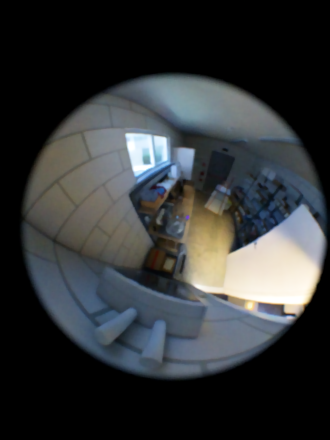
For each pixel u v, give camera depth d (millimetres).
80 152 127
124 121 207
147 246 1483
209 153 2038
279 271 328
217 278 1476
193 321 105
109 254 578
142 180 777
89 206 330
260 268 648
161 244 1842
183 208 1506
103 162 302
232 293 991
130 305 124
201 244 2011
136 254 1110
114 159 369
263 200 1279
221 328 97
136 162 668
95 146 184
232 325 97
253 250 926
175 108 267
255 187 1701
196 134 1394
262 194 1356
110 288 141
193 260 1769
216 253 1850
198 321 104
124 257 820
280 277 280
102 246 493
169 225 1164
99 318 52
